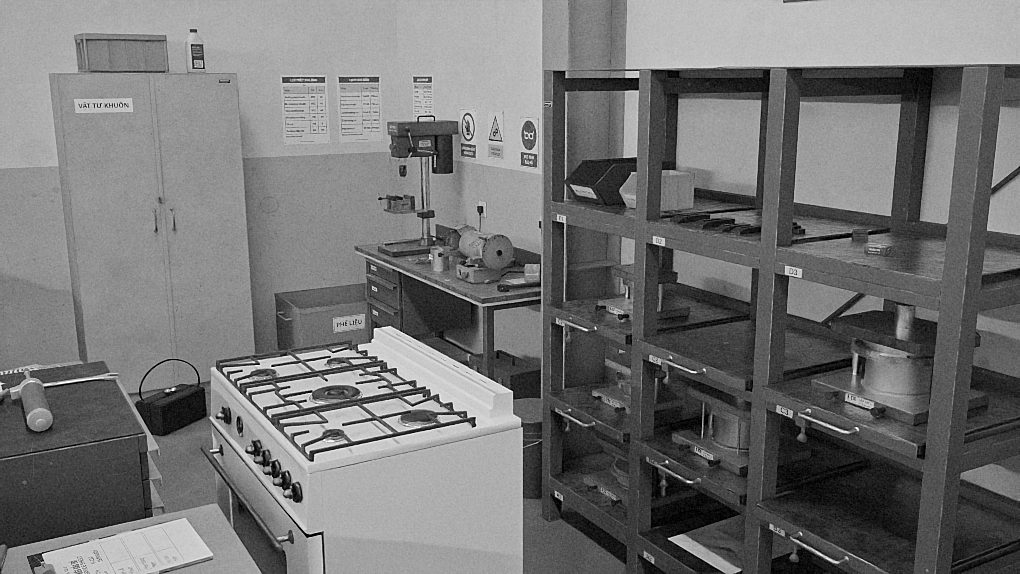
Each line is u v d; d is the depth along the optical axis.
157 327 5.305
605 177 3.460
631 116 4.128
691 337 3.234
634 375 3.300
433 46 5.711
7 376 2.741
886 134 3.014
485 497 2.514
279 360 3.081
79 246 5.027
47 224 5.343
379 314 5.594
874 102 3.039
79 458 2.241
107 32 5.311
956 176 2.153
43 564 1.967
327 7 5.892
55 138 5.282
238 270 5.469
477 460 2.479
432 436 2.409
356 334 5.813
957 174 2.151
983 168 2.118
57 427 2.342
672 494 3.639
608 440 3.485
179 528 2.134
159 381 5.366
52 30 5.176
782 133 2.589
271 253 6.009
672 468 3.132
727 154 3.642
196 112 5.192
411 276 5.005
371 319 5.736
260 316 6.051
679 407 3.616
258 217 5.925
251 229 5.917
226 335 5.506
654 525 3.890
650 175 3.121
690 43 3.752
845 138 3.153
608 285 4.398
